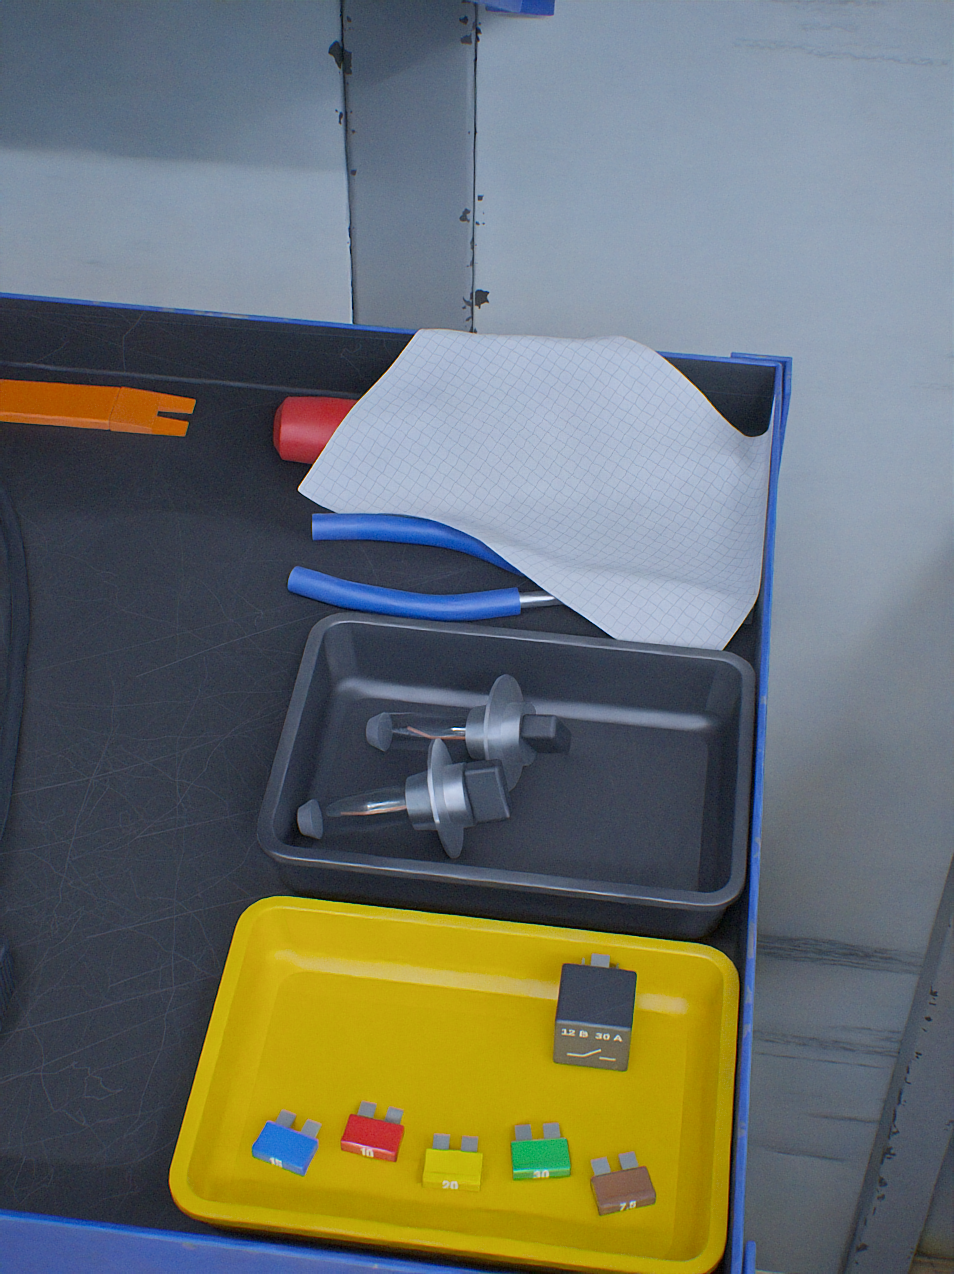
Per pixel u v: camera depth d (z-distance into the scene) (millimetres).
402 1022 712
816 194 929
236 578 875
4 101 953
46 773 796
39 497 911
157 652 843
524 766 797
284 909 720
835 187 925
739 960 730
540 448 912
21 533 894
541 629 854
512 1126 683
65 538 892
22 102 952
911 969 1321
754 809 734
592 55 895
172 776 795
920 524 1058
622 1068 695
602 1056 691
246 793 789
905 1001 1346
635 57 893
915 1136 1336
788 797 1221
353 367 953
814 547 1079
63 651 843
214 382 970
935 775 1190
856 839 1239
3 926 743
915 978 1328
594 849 768
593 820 778
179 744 807
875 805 1215
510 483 908
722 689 802
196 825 778
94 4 911
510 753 767
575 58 898
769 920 1306
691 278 970
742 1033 670
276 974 725
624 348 925
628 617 848
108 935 741
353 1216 660
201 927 744
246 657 841
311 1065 700
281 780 748
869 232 939
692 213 945
